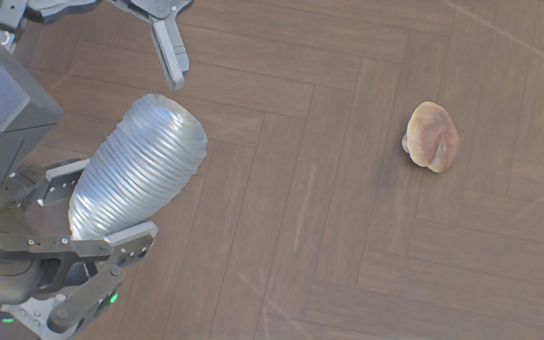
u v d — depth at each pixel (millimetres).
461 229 1050
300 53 1120
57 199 766
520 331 1015
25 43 1128
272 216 1058
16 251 682
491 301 1025
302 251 1045
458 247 1044
